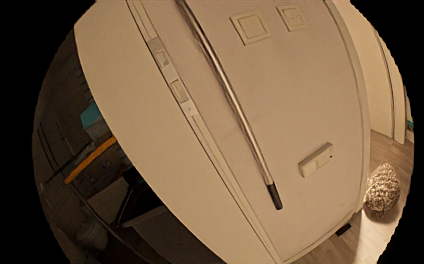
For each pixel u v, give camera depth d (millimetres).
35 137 1016
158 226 573
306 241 669
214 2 284
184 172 328
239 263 486
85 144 2038
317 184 530
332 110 441
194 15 270
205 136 323
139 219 531
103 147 378
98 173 2241
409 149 621
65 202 1278
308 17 326
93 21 175
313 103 419
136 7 203
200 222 381
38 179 924
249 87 372
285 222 563
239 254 462
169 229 582
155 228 574
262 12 310
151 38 239
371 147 1013
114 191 1632
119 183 1614
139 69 246
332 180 547
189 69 334
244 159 433
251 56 348
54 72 1341
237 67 352
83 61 209
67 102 1722
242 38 321
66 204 1282
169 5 266
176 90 298
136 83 254
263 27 320
